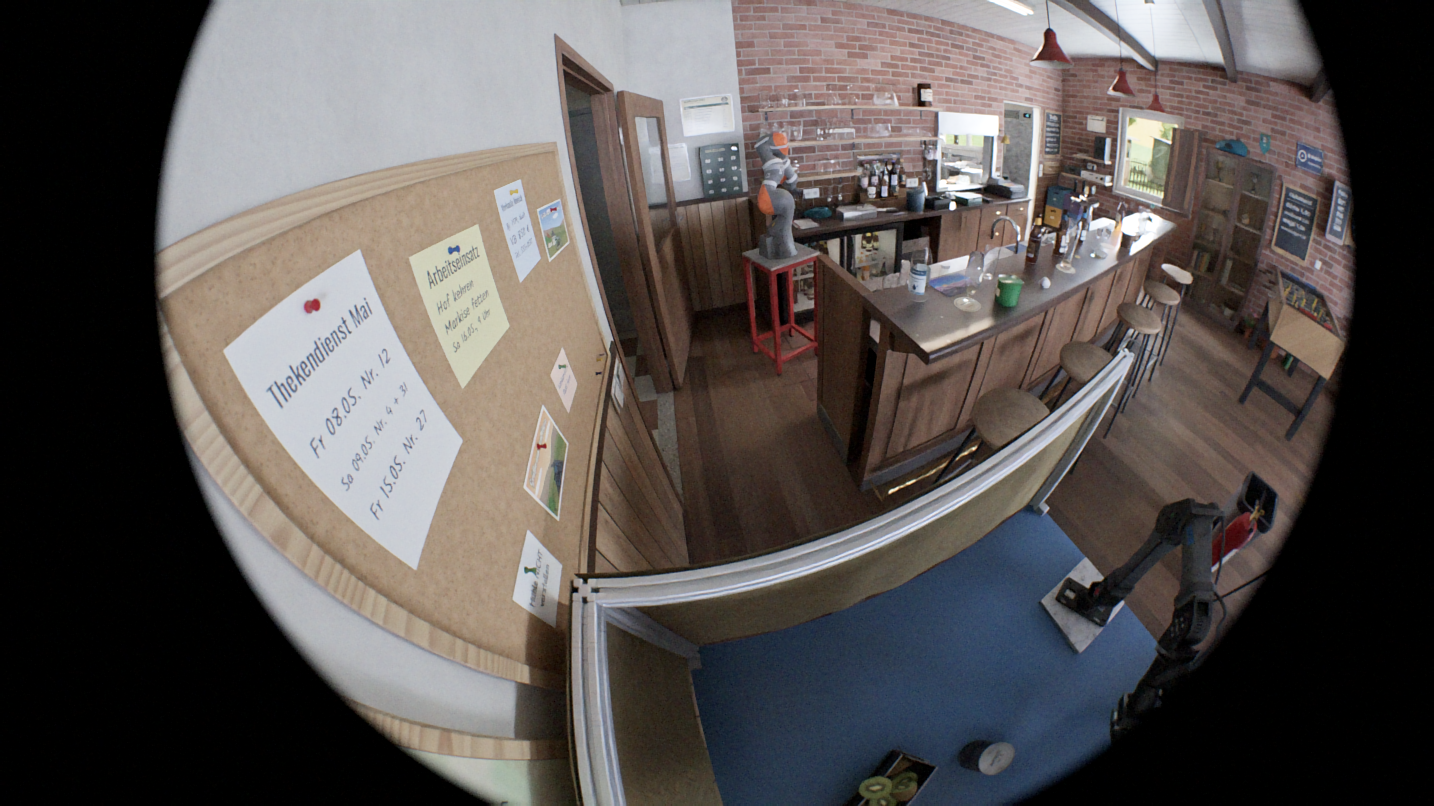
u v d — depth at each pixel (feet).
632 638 0.987
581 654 0.564
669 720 0.735
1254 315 3.425
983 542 2.007
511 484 0.977
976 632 1.283
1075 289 3.622
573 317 2.267
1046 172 12.833
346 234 0.471
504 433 1.063
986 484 1.084
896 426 4.515
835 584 1.401
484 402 0.996
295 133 0.287
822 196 10.649
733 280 10.881
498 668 0.355
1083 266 4.119
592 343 2.589
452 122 1.031
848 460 5.570
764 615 1.414
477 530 0.673
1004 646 1.072
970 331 3.237
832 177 10.524
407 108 0.734
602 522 1.754
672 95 8.574
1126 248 4.457
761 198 7.315
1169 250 7.797
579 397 2.020
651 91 8.396
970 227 10.477
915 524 1.006
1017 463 1.127
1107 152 10.003
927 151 10.889
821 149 10.116
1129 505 2.756
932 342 3.185
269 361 0.191
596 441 2.043
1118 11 4.492
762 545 4.278
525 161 1.743
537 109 2.034
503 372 1.195
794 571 0.909
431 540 0.469
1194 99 5.213
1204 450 2.452
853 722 0.876
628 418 3.270
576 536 1.299
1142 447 3.571
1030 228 13.959
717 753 0.706
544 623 0.701
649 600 0.812
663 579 0.885
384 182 0.610
